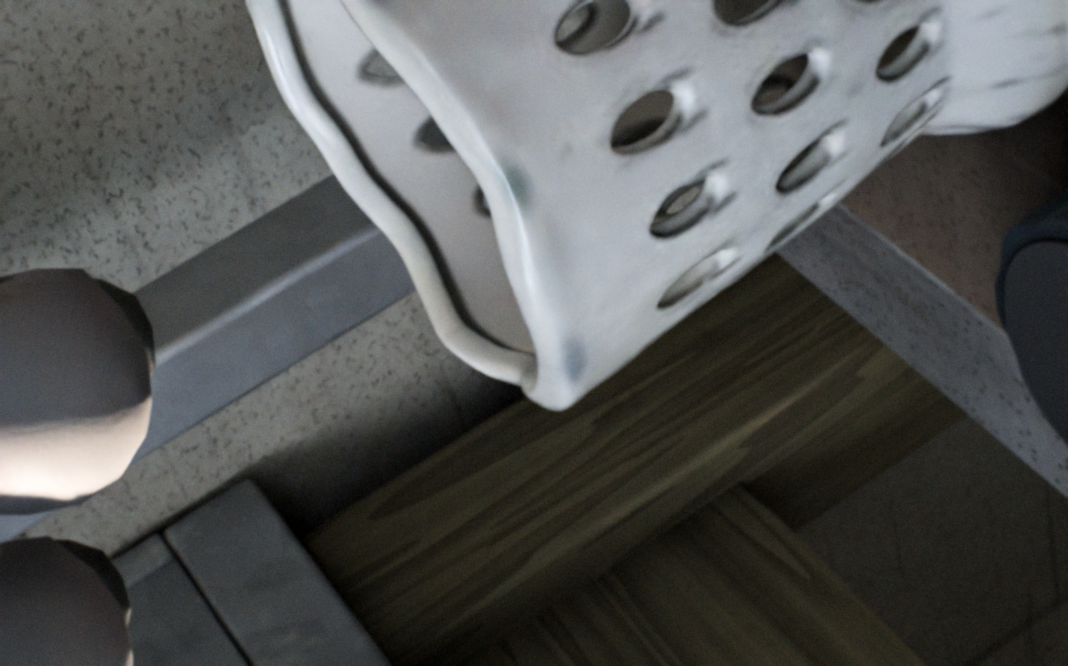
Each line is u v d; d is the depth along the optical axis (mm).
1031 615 998
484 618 637
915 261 452
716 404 666
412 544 655
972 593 957
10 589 122
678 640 632
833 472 694
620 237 308
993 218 409
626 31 303
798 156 375
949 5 328
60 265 589
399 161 388
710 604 638
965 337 449
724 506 663
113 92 568
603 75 300
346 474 696
